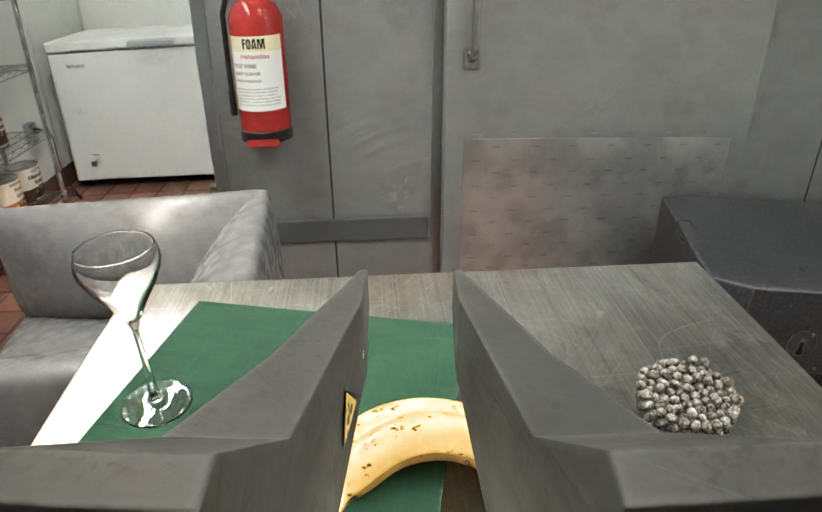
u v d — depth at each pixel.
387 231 1.977
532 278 0.684
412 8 1.660
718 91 1.773
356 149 1.848
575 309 0.625
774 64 1.816
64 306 1.358
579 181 1.882
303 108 1.772
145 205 1.353
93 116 3.259
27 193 2.685
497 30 1.639
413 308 0.628
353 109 1.786
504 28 1.638
